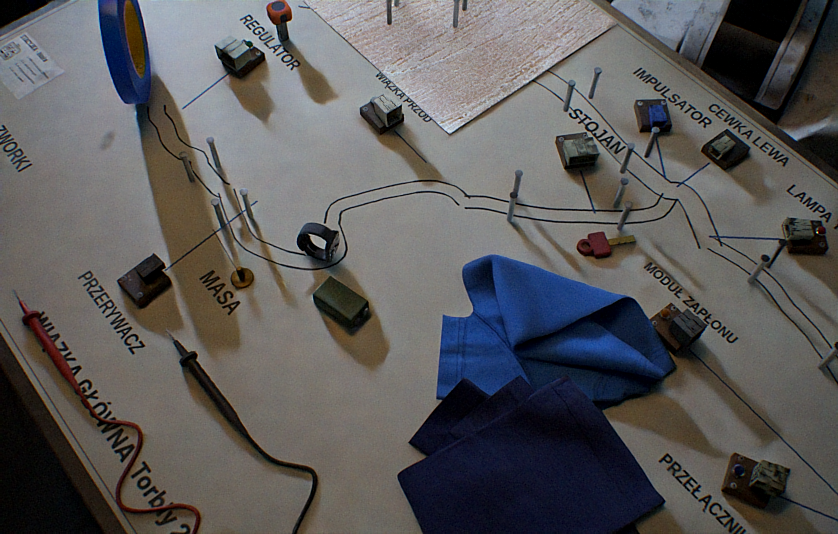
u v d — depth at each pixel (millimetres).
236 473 695
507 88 919
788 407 726
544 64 938
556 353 734
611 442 701
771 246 814
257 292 785
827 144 1469
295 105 908
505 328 746
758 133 889
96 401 728
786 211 836
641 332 752
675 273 797
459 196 845
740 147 864
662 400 730
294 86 922
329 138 884
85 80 926
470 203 840
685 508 680
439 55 945
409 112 903
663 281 793
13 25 974
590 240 810
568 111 904
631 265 802
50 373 741
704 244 815
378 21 973
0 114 901
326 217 831
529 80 925
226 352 753
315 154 873
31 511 1469
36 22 976
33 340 758
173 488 688
